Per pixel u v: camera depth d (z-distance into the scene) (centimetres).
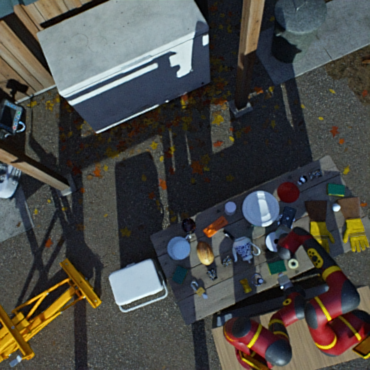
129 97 302.7
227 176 315.3
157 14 267.2
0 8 112.8
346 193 222.4
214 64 346.0
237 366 205.6
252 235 221.7
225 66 344.6
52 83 352.2
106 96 287.2
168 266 222.1
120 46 263.1
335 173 226.4
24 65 315.2
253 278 214.9
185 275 216.4
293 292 184.5
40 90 354.2
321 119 320.1
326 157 229.8
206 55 293.3
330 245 215.2
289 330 207.7
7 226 324.9
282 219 219.4
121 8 272.1
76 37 269.4
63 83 259.8
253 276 215.2
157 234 228.1
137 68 270.5
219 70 343.7
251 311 270.2
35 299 274.8
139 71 275.0
